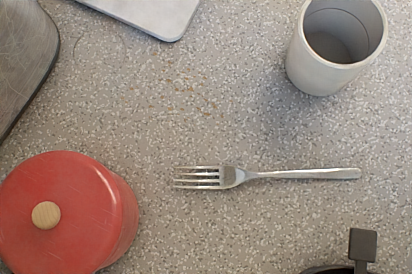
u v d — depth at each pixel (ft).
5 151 1.537
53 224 1.110
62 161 1.203
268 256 1.467
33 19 1.358
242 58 1.596
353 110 1.559
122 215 1.195
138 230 1.484
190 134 1.545
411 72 1.584
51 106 1.566
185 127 1.550
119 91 1.575
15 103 1.457
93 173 1.198
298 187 1.509
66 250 1.153
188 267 1.461
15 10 1.250
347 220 1.488
